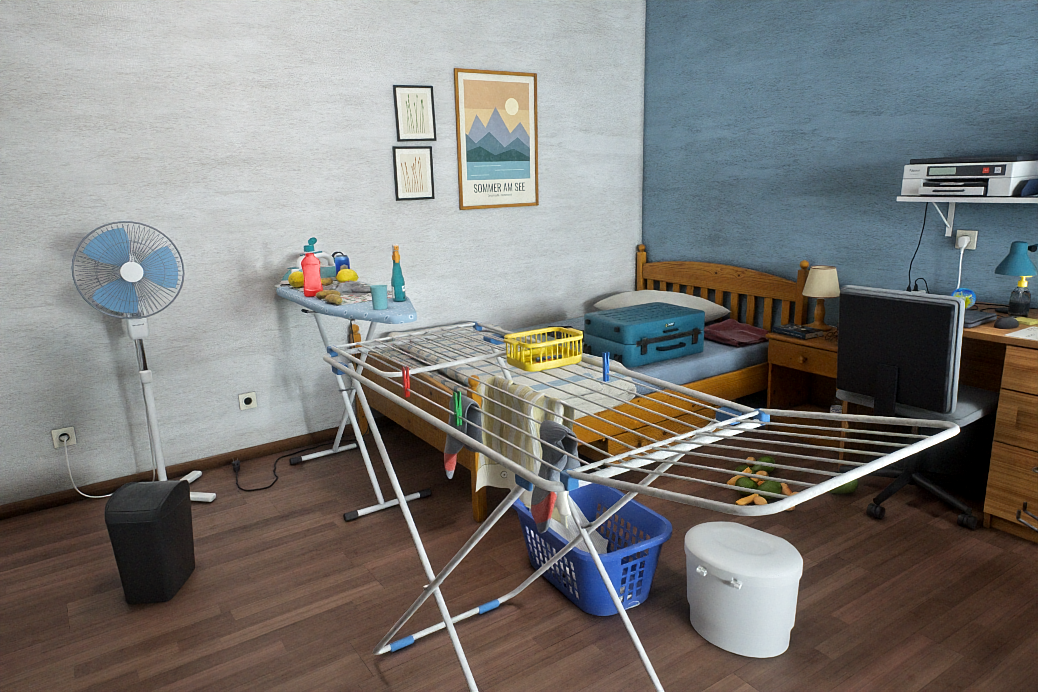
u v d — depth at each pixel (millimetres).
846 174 3565
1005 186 2725
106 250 2792
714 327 3977
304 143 3468
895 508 2904
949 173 2873
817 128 3653
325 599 2407
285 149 3425
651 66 4500
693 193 4382
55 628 2318
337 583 2497
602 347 3477
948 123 3155
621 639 2158
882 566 2503
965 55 3063
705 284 4350
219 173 3285
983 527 2746
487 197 4081
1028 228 2974
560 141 4298
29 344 3010
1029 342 2502
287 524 2924
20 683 2078
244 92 3280
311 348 3678
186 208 3236
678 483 3176
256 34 3265
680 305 4087
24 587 2556
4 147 2846
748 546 2093
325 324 3696
